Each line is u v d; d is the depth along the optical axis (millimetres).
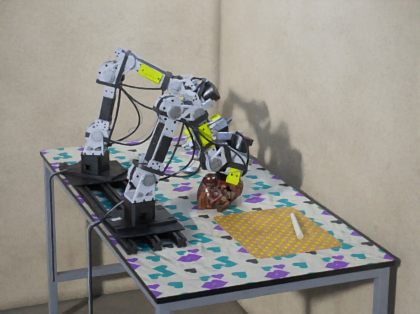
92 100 4203
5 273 4287
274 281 2864
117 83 3494
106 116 3541
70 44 4101
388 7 2992
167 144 3112
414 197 2953
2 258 4263
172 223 3165
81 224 4348
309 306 3718
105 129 3554
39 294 4372
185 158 3936
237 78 4175
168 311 2769
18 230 4252
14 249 4270
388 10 2993
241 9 4064
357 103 3222
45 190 4036
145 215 3159
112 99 3522
